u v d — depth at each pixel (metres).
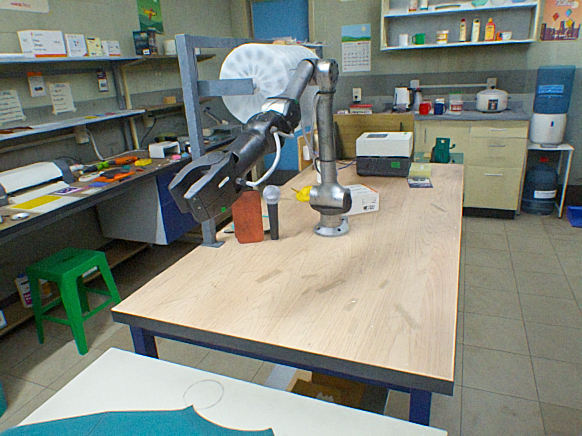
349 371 0.720
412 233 1.200
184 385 0.786
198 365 2.027
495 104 3.354
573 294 2.424
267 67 1.037
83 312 2.518
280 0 4.157
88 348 2.194
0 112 2.230
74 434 0.684
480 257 2.928
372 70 3.998
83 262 2.144
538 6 3.111
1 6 2.184
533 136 3.495
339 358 0.718
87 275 2.626
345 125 2.107
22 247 2.413
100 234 2.949
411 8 3.480
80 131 2.674
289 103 0.881
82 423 0.705
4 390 1.924
